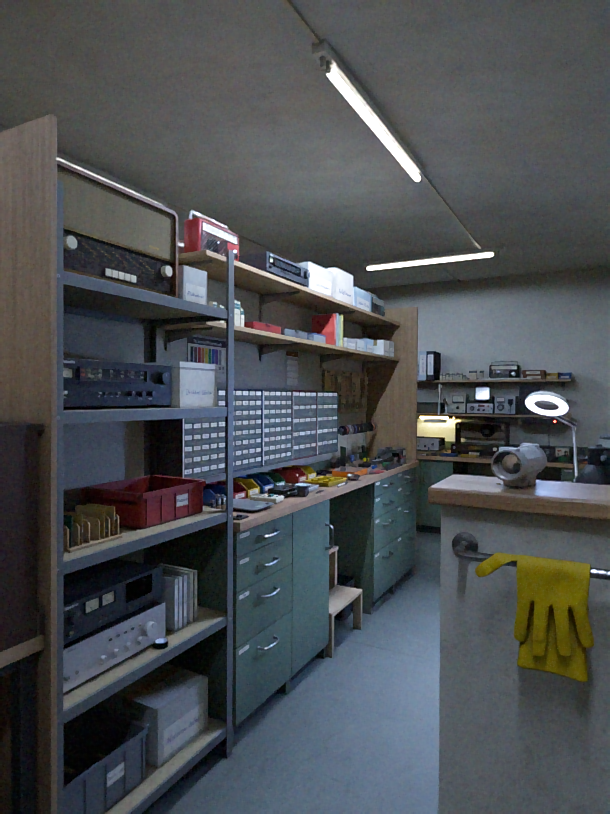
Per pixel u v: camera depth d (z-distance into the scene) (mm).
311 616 2732
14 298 1454
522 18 1890
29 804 1381
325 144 2841
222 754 2123
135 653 1790
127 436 2211
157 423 2346
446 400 6213
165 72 2217
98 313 2054
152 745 1884
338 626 3324
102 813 1663
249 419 2721
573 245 4691
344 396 4042
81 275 1494
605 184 3351
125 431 2201
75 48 2067
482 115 2541
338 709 2441
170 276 1954
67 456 1962
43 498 1405
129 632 1745
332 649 2916
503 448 855
